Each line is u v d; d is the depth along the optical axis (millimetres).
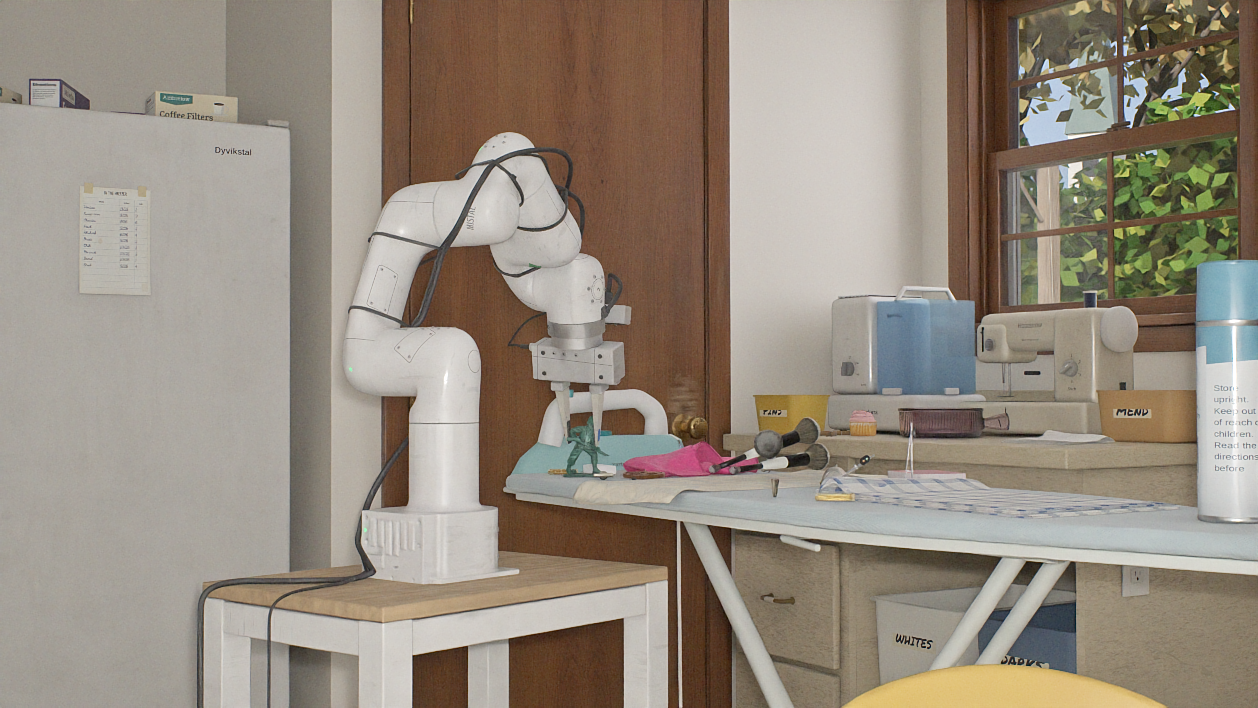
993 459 2848
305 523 3231
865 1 3866
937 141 3902
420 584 1681
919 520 1485
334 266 3118
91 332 2886
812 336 3757
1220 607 2928
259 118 3510
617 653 3450
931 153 3921
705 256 3595
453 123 3263
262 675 3045
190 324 2984
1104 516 1464
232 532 3019
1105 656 2761
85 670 2869
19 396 2817
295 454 3287
